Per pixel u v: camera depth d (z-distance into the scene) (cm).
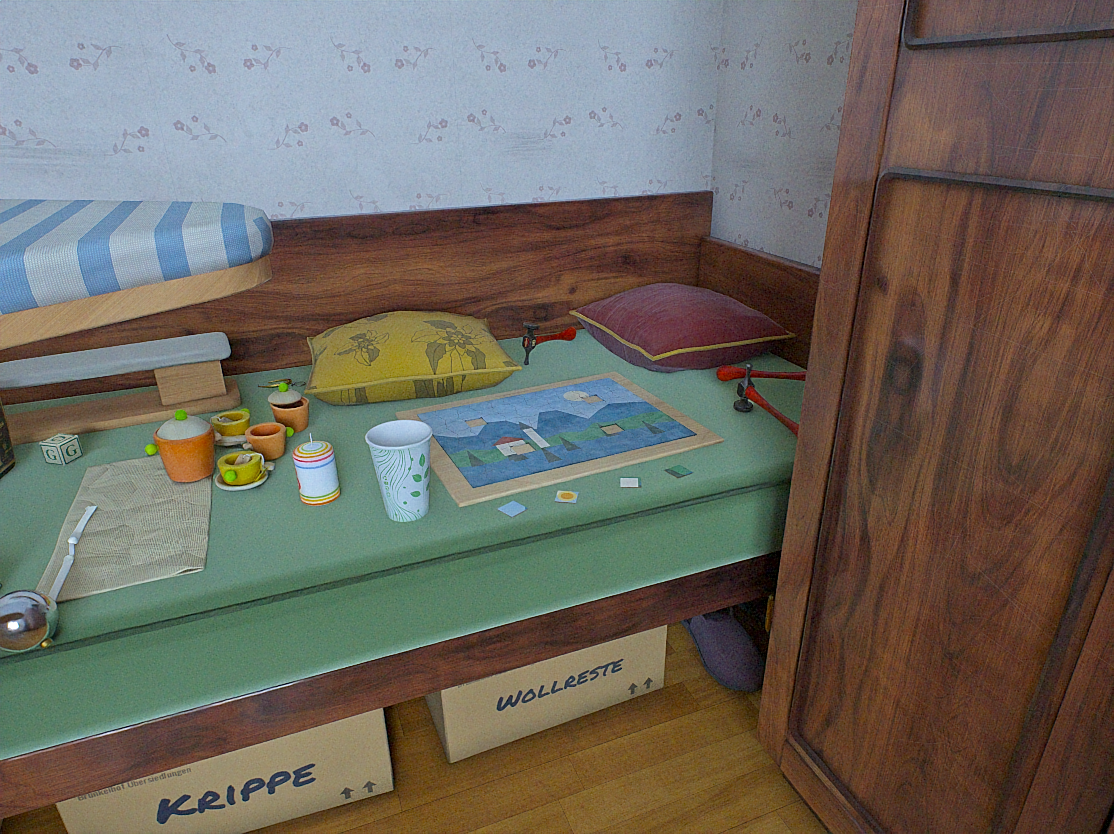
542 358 144.7
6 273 24.6
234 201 134.5
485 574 87.0
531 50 143.7
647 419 115.1
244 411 112.0
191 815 96.0
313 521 90.3
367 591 82.0
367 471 102.1
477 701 107.3
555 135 151.9
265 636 79.2
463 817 102.0
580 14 144.5
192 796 94.8
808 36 133.2
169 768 83.4
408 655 89.9
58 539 86.9
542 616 95.7
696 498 96.0
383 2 131.1
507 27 140.4
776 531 103.2
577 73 148.7
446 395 126.9
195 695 78.8
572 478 99.0
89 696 74.3
